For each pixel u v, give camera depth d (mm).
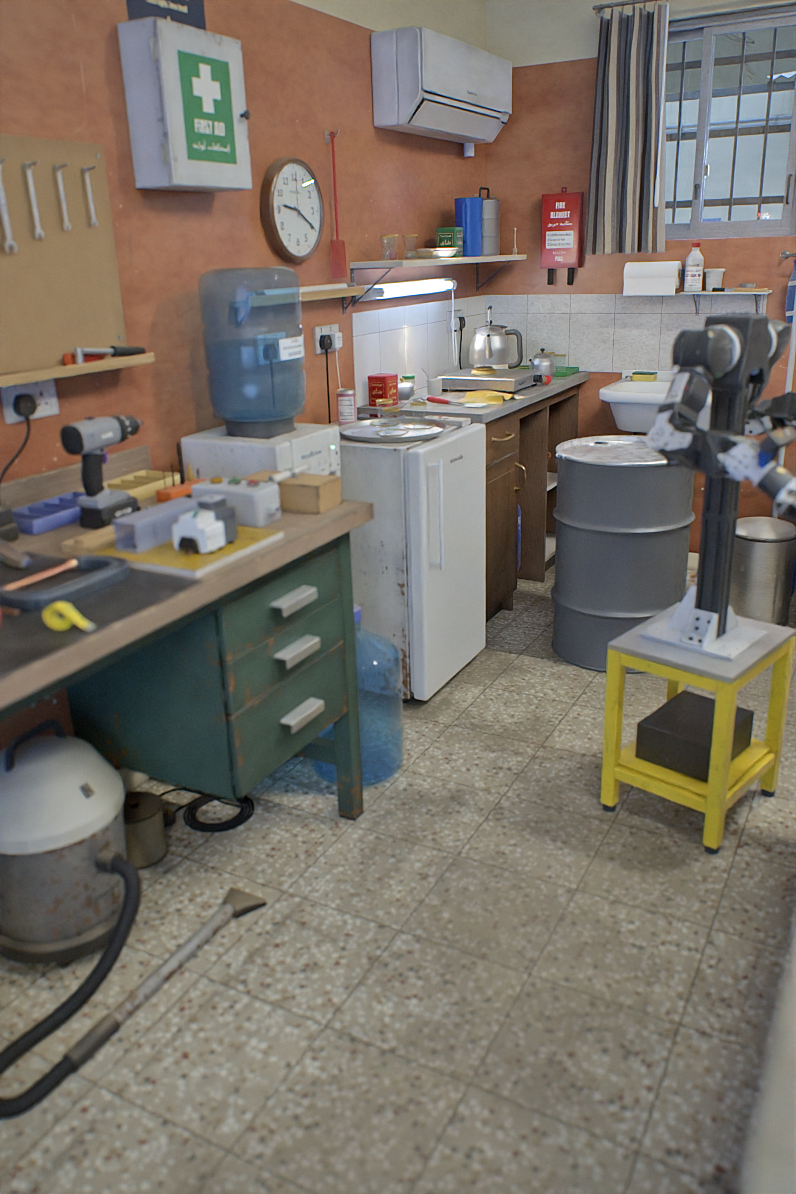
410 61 3152
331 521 2067
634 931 2031
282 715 2081
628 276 3887
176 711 1988
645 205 3863
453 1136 1576
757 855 2269
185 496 2195
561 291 4148
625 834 2365
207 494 2069
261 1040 1781
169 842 2393
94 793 1904
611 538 3100
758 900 2114
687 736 2317
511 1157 1536
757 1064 1694
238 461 2518
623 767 2408
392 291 3411
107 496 2054
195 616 1778
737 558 3534
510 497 3599
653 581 3142
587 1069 1695
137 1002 1843
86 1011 1863
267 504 2045
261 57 2715
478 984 1899
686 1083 1661
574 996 1861
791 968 791
